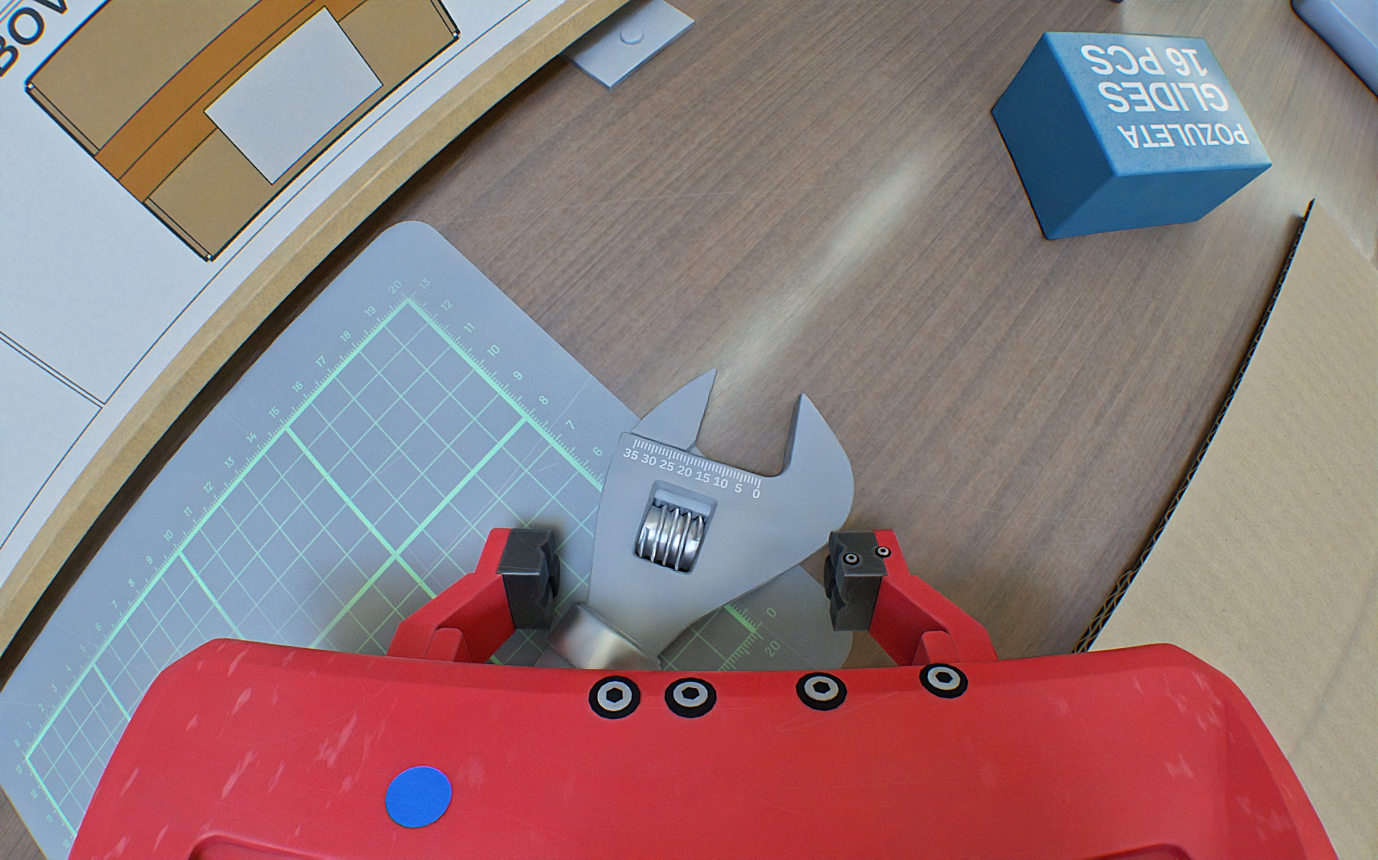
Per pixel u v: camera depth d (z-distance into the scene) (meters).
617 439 0.171
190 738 0.088
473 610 0.131
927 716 0.095
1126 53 0.158
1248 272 0.188
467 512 0.166
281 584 0.161
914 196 0.190
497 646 0.141
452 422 0.171
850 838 0.079
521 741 0.093
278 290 0.164
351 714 0.095
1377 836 0.138
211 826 0.076
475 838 0.080
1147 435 0.175
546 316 0.180
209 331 0.160
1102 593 0.165
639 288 0.182
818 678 0.103
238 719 0.092
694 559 0.151
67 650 0.155
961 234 0.187
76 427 0.149
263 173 0.157
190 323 0.161
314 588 0.161
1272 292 0.186
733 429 0.174
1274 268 0.188
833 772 0.088
